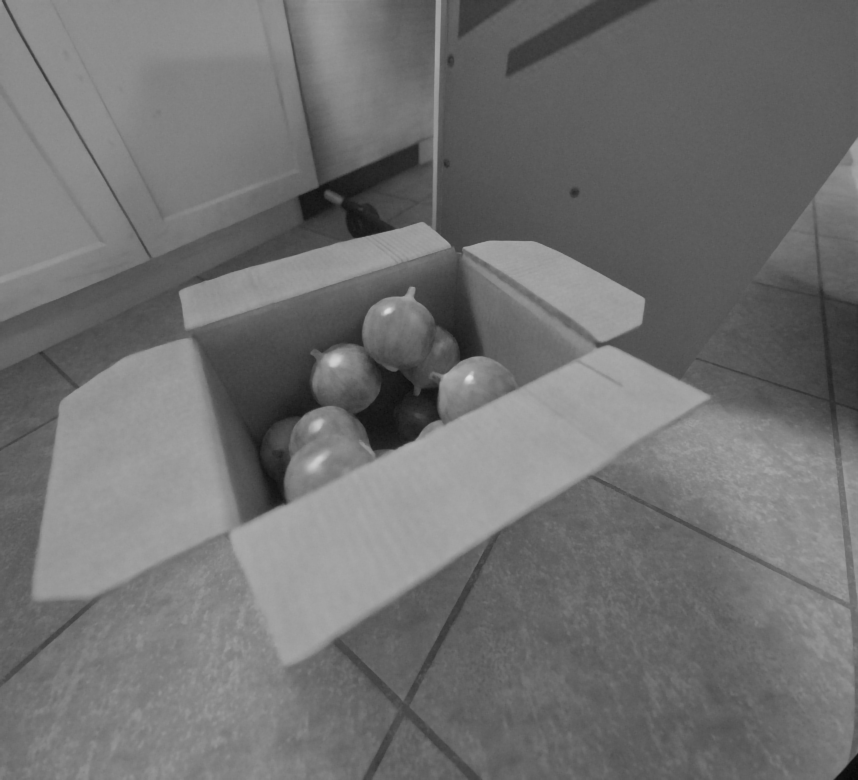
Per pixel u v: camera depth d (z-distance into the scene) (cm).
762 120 36.1
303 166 90.4
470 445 22.2
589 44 41.3
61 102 54.1
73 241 61.4
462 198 62.8
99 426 25.0
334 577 16.9
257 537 18.9
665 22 36.8
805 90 33.5
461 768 30.7
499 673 34.8
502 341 40.8
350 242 43.1
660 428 21.7
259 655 36.3
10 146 52.2
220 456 23.7
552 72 44.9
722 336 67.5
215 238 89.2
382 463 21.8
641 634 36.6
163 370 28.8
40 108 52.6
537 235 57.5
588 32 40.9
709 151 39.6
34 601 40.4
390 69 100.3
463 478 20.4
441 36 51.1
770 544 42.2
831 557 41.1
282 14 73.3
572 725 32.2
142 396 26.9
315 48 81.0
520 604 38.7
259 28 71.7
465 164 59.0
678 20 36.2
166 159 67.4
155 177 67.1
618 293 34.8
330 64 85.4
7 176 53.0
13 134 52.0
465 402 30.7
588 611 38.1
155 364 29.3
